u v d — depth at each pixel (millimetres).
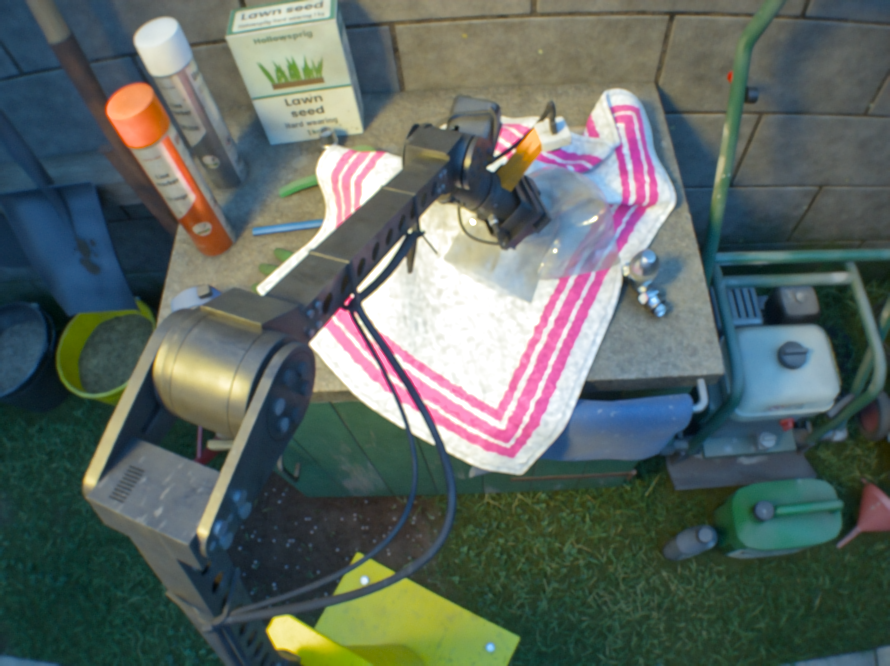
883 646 1294
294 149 1057
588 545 1466
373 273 862
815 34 976
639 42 1013
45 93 1054
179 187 821
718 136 1211
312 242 953
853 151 1233
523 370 849
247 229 987
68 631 1410
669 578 1418
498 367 853
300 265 451
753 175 1313
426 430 859
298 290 426
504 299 889
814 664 1294
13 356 1617
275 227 975
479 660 1351
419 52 1033
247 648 457
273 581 1467
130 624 1429
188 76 823
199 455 1417
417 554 1483
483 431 837
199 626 430
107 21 933
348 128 1050
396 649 1206
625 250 920
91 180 1157
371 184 843
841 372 1613
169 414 378
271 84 949
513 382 843
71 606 1429
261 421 338
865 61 1019
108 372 1571
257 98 970
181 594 382
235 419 341
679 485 1457
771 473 1462
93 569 1493
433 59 1047
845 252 1087
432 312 881
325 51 905
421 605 1413
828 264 1296
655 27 984
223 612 402
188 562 325
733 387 1138
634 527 1476
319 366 874
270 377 339
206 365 342
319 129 1013
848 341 1644
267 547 1504
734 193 1369
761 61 1038
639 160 928
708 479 1466
